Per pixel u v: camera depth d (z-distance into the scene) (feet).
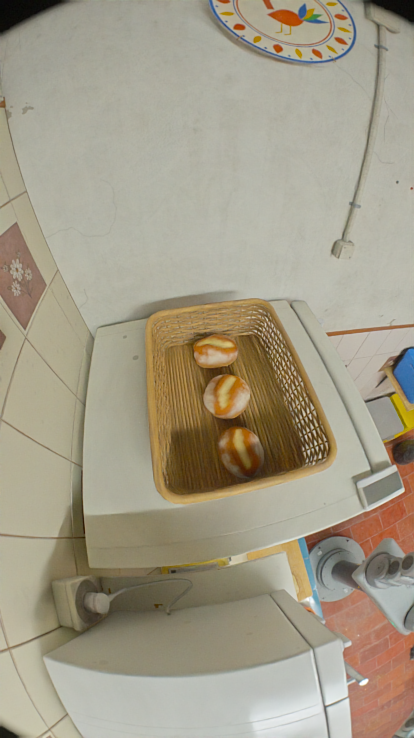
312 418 1.187
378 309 2.539
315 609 2.028
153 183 1.143
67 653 0.382
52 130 0.640
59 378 1.399
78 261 1.452
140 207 1.260
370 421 1.424
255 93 0.702
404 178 1.129
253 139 0.979
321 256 1.824
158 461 0.992
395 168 1.068
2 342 0.798
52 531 0.910
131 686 0.303
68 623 0.588
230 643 0.559
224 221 1.466
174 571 2.131
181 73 0.552
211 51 0.430
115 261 1.546
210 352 1.522
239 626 0.702
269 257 1.781
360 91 0.574
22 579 0.552
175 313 1.536
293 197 1.353
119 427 1.418
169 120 0.814
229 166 1.129
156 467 0.973
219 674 0.364
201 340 1.595
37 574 0.654
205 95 0.702
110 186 1.084
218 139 0.964
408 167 1.031
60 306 1.488
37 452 1.005
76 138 0.749
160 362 1.538
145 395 1.546
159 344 1.595
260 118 0.854
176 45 0.367
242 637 0.595
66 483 1.205
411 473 5.504
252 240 1.629
